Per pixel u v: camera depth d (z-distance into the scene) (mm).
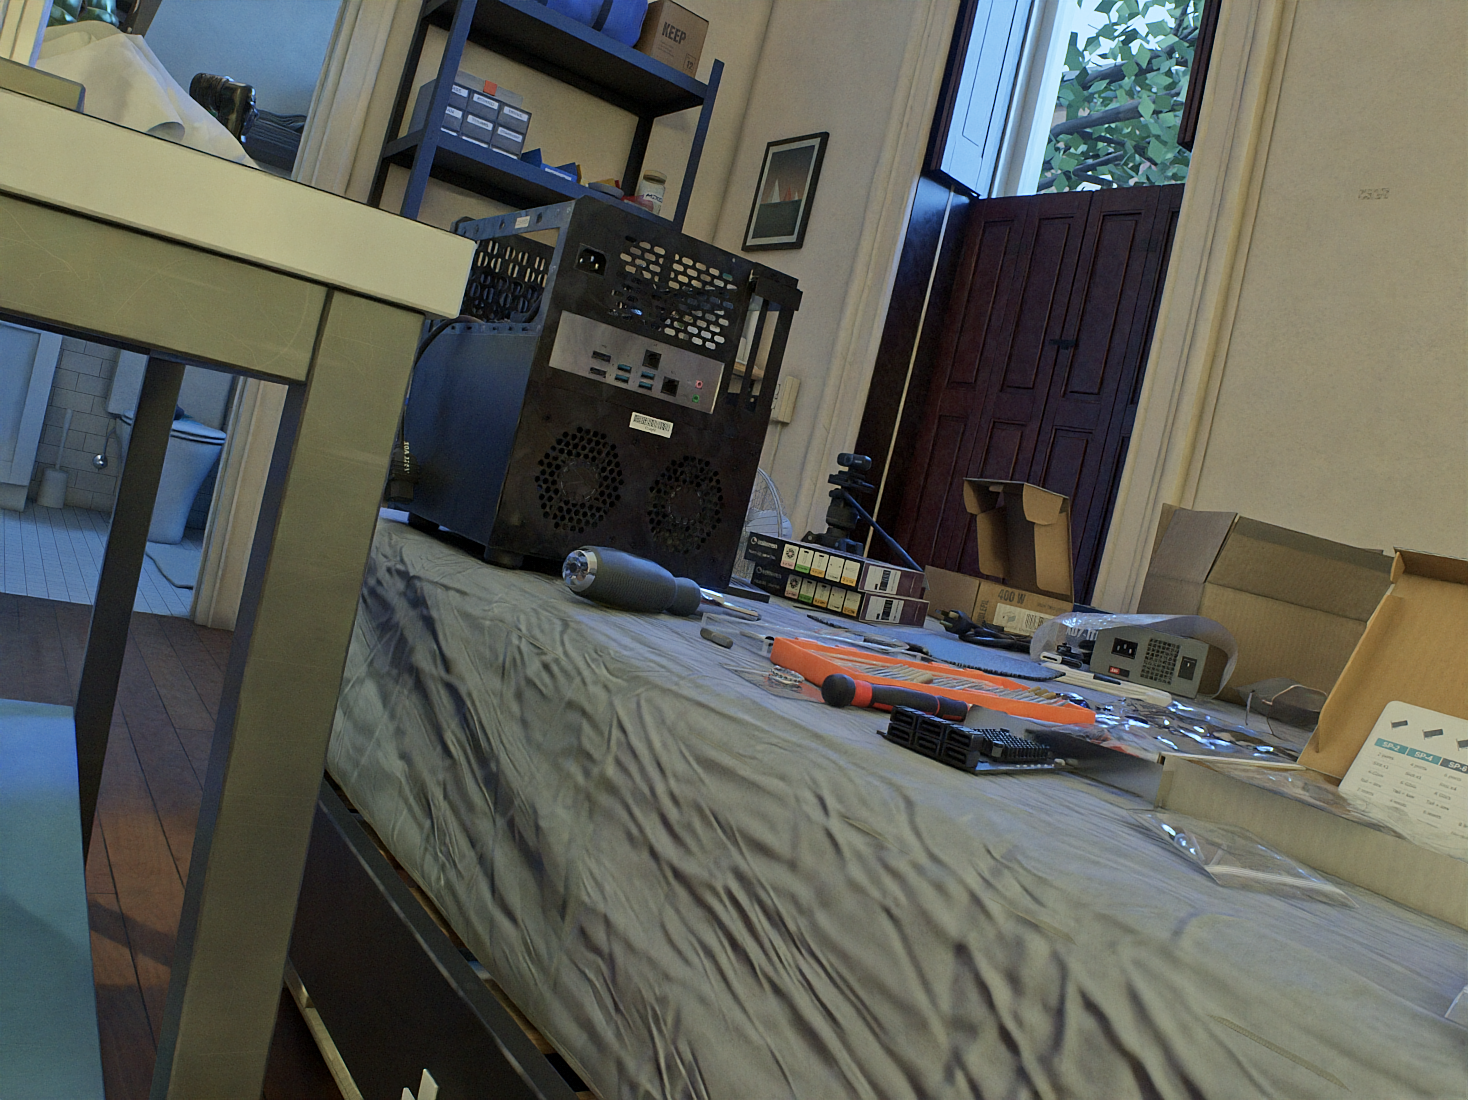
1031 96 2949
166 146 374
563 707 644
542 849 635
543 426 850
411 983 671
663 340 899
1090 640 1376
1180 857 421
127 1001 1049
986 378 2752
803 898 459
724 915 497
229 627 2819
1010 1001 369
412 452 1007
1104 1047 336
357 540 445
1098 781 533
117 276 380
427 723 797
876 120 2957
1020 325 2694
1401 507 1704
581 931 589
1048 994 357
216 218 387
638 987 540
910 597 1312
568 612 719
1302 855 461
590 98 3179
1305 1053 292
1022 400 2647
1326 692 1325
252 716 432
